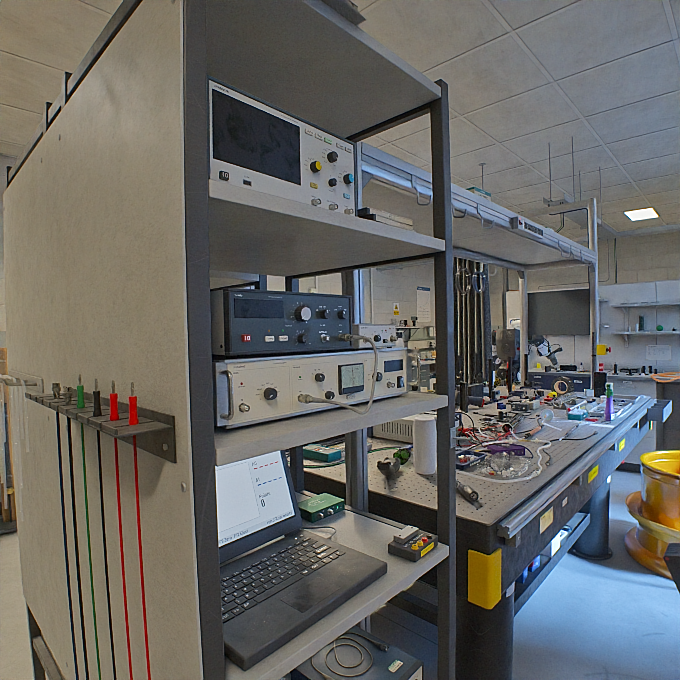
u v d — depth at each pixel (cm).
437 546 91.3
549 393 280.1
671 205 507.4
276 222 63.9
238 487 88.2
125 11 61.4
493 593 101.3
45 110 92.7
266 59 75.2
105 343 67.0
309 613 66.3
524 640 183.7
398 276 698.8
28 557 120.4
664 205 507.7
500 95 264.6
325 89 85.5
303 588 73.1
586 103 273.1
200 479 50.3
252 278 132.4
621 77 242.6
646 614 195.5
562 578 229.9
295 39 70.0
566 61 228.6
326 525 102.9
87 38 201.3
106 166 64.8
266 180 64.8
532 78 245.5
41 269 94.9
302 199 70.3
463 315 388.5
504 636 144.3
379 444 176.7
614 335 446.1
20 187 109.7
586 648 176.4
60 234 83.4
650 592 212.2
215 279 127.9
